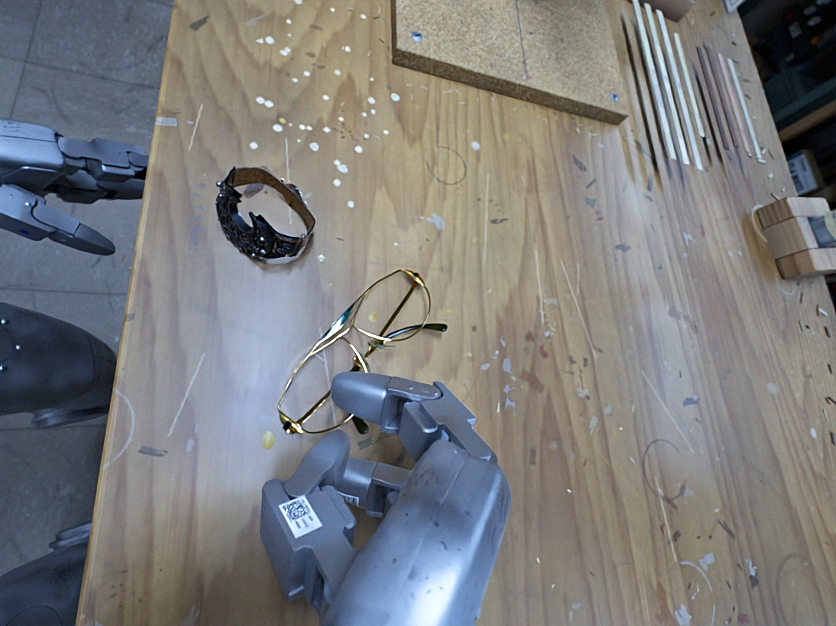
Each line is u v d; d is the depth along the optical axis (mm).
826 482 425
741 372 423
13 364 325
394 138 343
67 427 833
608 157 438
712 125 532
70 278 903
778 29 1760
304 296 280
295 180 300
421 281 303
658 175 461
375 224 315
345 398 200
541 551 293
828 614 377
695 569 337
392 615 105
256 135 299
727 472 378
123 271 944
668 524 339
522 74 396
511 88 397
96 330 895
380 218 318
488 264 343
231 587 223
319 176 308
